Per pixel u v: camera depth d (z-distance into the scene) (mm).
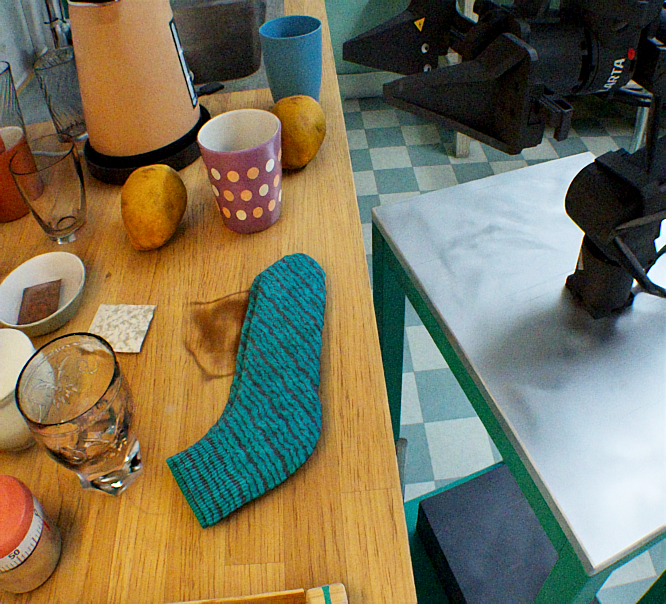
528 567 939
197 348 519
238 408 451
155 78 660
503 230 652
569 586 429
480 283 595
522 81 305
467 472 1436
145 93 660
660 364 507
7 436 413
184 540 394
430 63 399
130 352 514
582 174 496
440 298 584
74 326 546
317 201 660
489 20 344
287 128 668
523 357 526
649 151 467
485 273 605
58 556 380
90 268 605
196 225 644
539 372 512
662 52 361
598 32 353
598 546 397
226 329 532
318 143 693
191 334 531
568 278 578
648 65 374
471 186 714
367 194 2272
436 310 576
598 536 402
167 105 685
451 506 1033
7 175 642
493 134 338
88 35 613
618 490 426
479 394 527
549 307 566
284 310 521
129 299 568
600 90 386
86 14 598
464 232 653
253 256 601
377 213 685
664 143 493
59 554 382
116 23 603
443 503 1038
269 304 527
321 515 404
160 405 477
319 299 530
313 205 655
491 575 937
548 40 344
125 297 570
